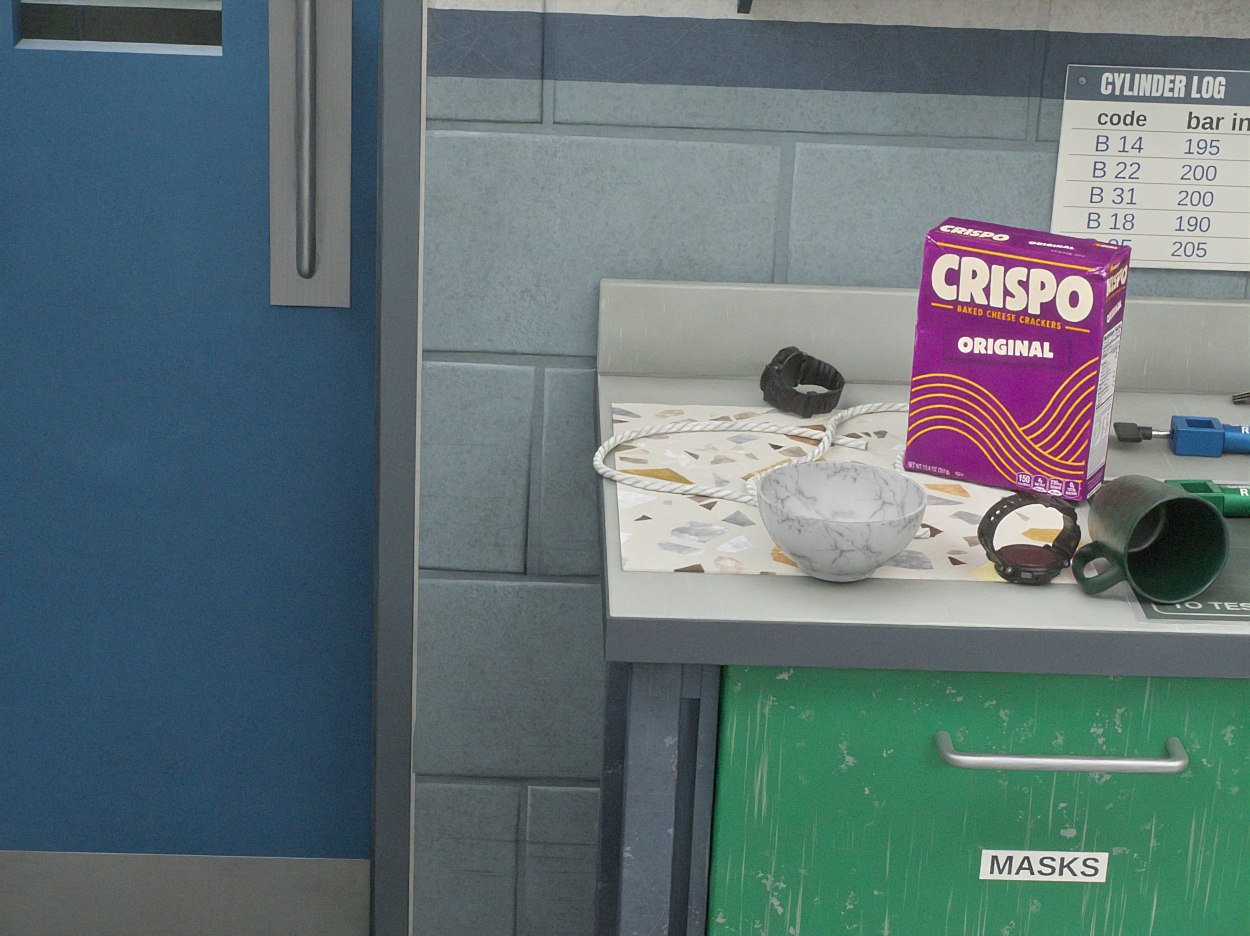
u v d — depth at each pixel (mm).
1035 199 2478
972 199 2477
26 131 2585
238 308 2655
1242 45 2430
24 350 2665
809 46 2421
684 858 2179
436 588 2605
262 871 2884
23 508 2727
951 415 2245
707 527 2147
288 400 2692
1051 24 2419
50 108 2577
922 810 2073
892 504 2099
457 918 2739
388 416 2534
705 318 2479
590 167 2457
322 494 2729
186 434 2702
